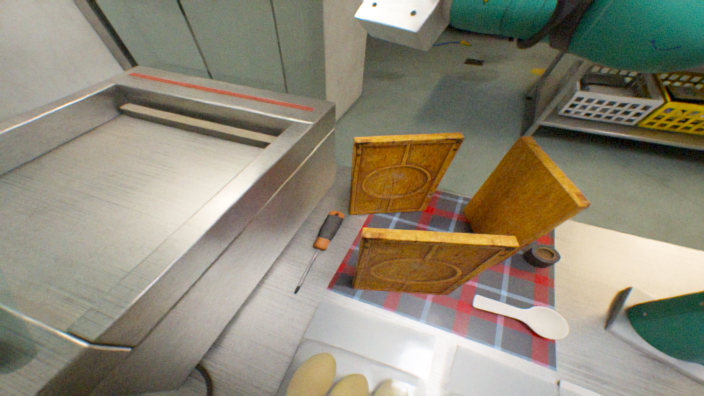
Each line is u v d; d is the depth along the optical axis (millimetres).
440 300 496
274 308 489
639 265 544
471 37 3346
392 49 3122
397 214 625
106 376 265
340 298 501
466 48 3131
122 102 559
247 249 413
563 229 598
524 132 2086
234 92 511
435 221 612
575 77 1555
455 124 2157
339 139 2035
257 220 405
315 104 482
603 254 559
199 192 424
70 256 352
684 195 1666
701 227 1516
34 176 447
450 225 605
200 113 522
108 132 526
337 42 1660
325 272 534
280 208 459
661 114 1666
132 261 347
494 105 2338
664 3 211
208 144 501
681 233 1490
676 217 1559
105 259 349
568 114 1831
